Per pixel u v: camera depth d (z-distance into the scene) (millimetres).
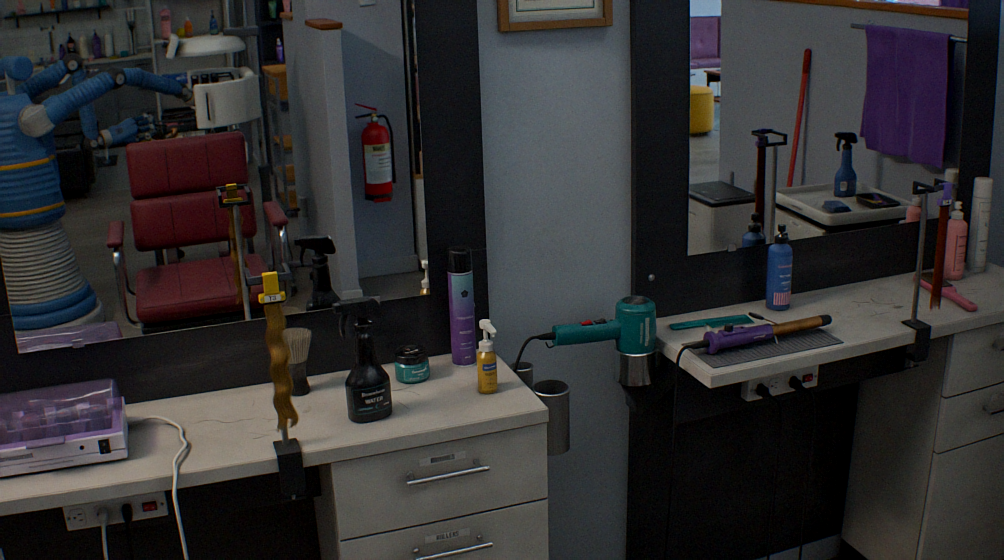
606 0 2036
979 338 2223
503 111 2056
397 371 1994
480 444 1844
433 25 1929
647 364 2135
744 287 2345
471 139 2020
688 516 2486
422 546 1866
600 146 2150
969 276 2462
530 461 1891
